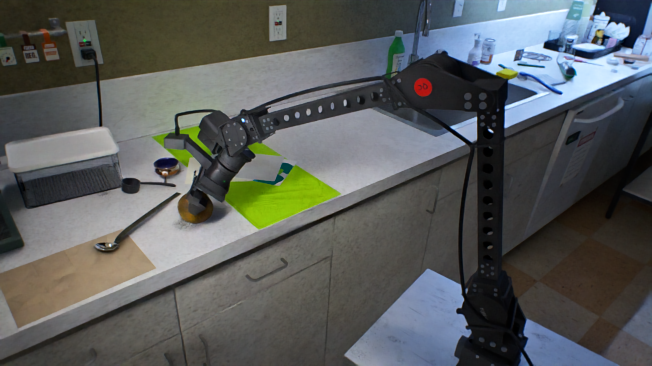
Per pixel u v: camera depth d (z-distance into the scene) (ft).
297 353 4.537
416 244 5.247
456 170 5.126
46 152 3.489
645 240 8.734
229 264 3.375
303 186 3.921
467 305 2.496
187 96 4.717
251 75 5.123
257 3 4.867
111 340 2.955
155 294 3.057
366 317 5.194
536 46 9.199
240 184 3.888
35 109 3.850
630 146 10.120
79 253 3.011
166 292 3.090
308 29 5.455
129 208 3.493
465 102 2.053
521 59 8.153
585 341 6.484
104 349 2.949
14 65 3.676
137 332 3.070
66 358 2.788
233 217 3.470
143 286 2.865
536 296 7.223
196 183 3.053
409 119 6.808
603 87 7.049
